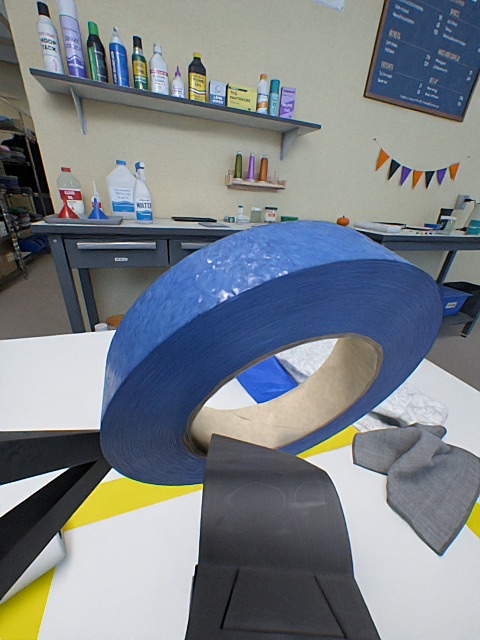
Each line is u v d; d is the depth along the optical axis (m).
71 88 0.989
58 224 0.947
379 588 0.219
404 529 0.261
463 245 1.723
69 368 0.455
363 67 1.459
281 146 1.492
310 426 0.124
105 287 1.503
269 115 1.228
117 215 1.220
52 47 0.945
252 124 1.339
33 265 3.407
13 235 2.678
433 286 0.072
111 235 1.045
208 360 0.061
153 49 1.061
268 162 1.509
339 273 0.056
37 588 0.206
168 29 1.122
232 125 1.364
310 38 1.313
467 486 0.305
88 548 0.231
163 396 0.065
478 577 0.230
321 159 1.610
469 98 1.760
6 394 0.390
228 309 0.052
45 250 3.955
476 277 2.761
